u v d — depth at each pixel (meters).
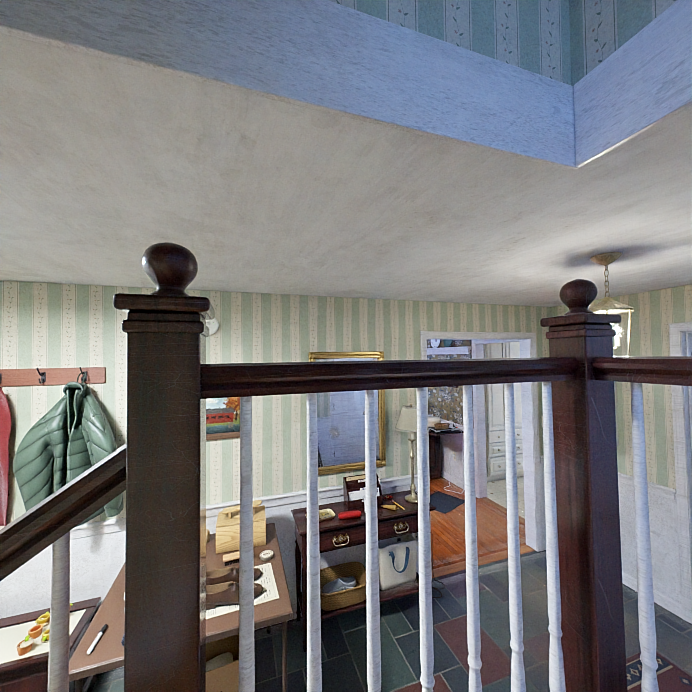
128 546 0.429
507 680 1.894
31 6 0.464
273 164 0.787
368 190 0.917
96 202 0.967
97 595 1.993
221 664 1.893
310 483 0.546
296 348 2.434
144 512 0.436
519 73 0.759
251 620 0.509
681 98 0.616
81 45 0.482
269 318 2.377
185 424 0.455
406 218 1.107
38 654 1.595
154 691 0.434
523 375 0.689
